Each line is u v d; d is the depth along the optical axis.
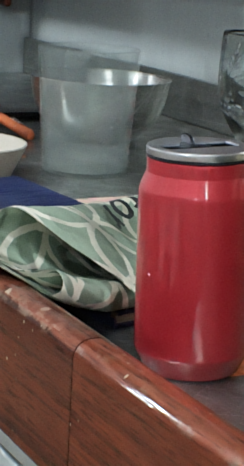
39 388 0.663
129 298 0.770
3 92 1.733
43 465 0.664
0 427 0.718
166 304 0.677
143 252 0.684
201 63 1.652
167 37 1.729
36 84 1.439
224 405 0.657
